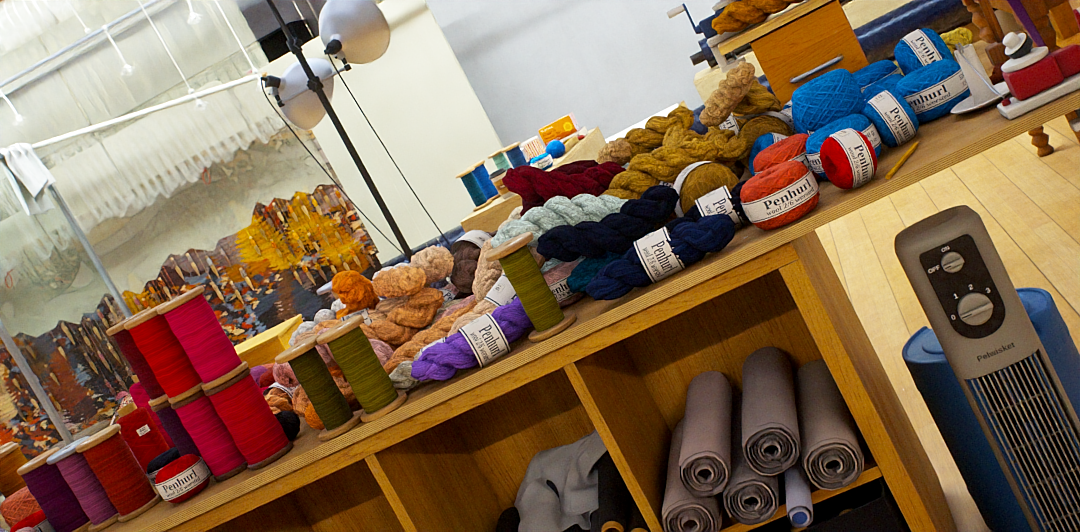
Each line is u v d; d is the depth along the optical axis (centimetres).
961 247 196.3
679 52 711.7
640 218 208.5
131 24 623.9
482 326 204.2
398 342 233.3
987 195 473.0
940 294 198.3
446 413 208.8
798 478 201.7
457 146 696.4
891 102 205.3
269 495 216.5
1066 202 421.6
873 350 270.6
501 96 730.7
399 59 689.8
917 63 232.9
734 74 223.7
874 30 582.0
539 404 247.6
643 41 713.0
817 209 194.5
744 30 263.2
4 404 681.7
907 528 211.1
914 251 198.4
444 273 238.1
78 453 235.3
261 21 975.7
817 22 253.6
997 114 195.0
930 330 257.3
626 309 198.8
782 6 254.7
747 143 229.7
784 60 256.1
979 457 242.8
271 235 640.2
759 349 235.2
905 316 394.6
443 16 724.8
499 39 723.5
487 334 203.5
